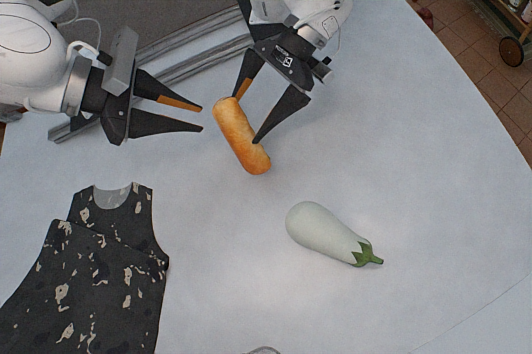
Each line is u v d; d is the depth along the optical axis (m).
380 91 0.656
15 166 0.600
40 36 0.233
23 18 0.227
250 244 0.527
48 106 0.278
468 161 0.583
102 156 0.607
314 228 0.466
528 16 1.425
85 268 0.495
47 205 0.555
